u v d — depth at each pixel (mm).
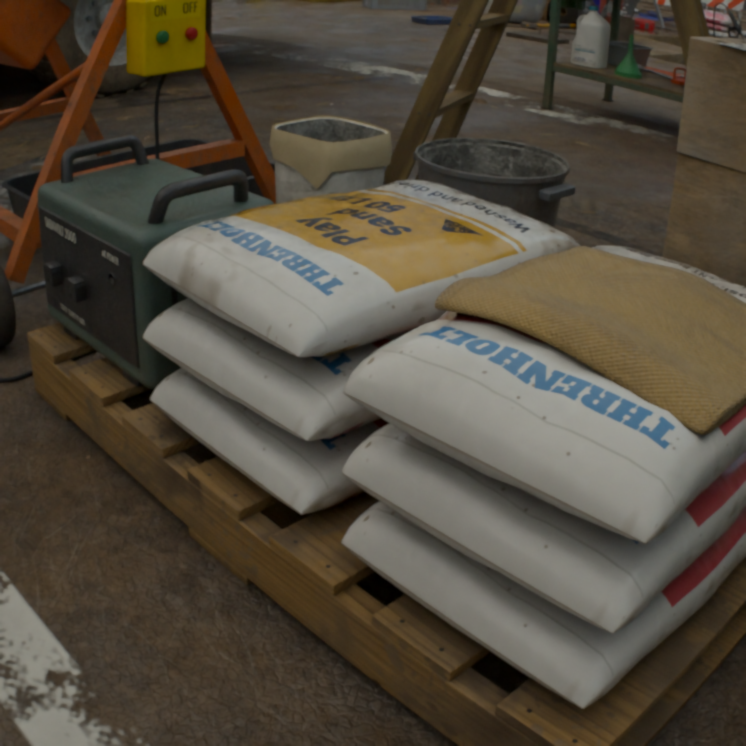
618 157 3387
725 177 1302
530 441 787
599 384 824
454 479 887
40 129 3505
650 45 7479
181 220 1285
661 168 3295
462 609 906
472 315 953
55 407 1537
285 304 1021
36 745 897
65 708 955
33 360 1557
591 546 802
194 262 1128
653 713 972
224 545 1188
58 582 1152
